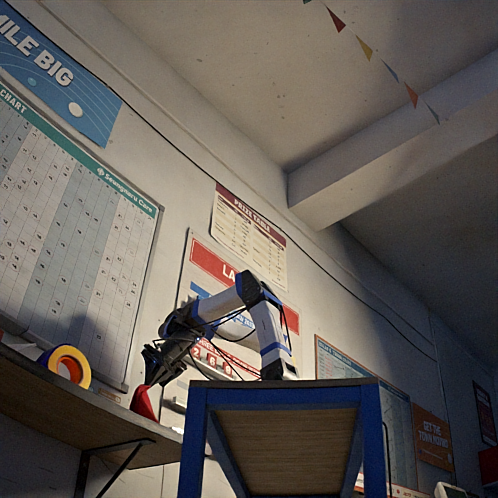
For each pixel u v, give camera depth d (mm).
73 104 2065
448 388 3805
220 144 2851
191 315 1494
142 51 2675
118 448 1278
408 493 2486
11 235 1527
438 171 3269
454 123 2656
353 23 2629
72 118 2023
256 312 1335
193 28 2681
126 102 2344
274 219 2921
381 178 2928
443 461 3103
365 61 2776
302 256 2969
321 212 3119
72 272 1658
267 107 3001
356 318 3127
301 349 2496
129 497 1378
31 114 1829
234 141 2990
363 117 3021
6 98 1758
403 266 3901
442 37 2647
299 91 2922
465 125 2660
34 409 1157
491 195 3390
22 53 1945
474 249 3759
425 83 2846
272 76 2864
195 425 881
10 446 1181
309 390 921
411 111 2868
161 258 2063
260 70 2841
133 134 2296
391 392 3008
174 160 2449
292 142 3162
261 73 2854
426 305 4241
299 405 908
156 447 1258
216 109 3004
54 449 1284
